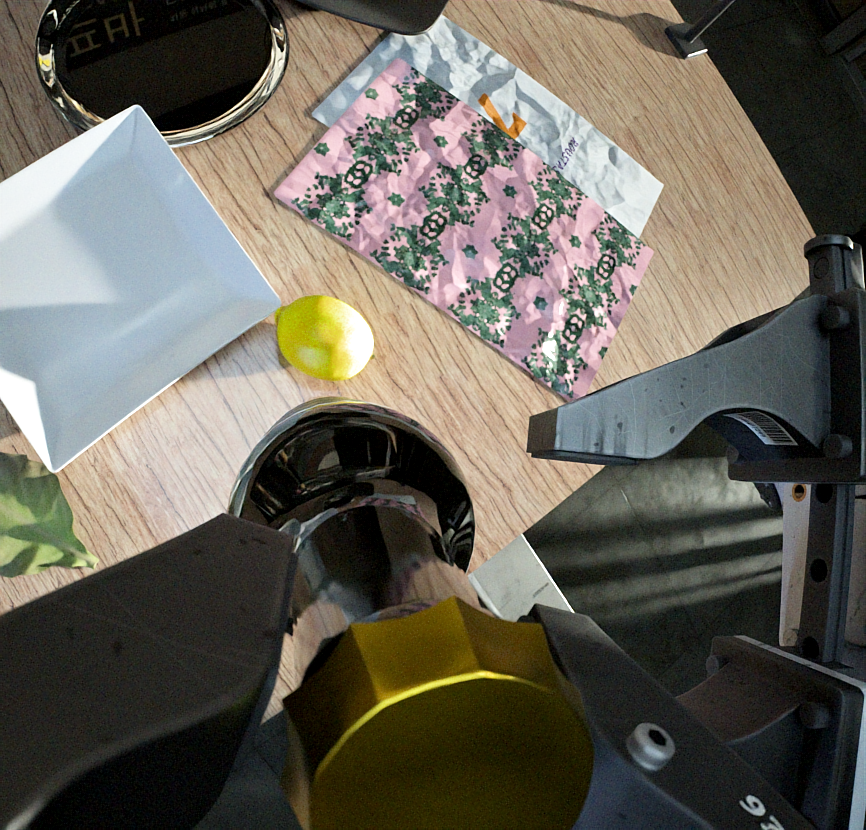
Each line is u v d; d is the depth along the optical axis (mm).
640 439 103
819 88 2113
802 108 2043
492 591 876
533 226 617
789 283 753
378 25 555
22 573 416
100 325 463
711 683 122
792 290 753
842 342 104
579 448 102
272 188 534
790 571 137
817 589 116
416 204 578
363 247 555
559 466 596
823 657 111
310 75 559
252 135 533
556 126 648
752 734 98
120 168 477
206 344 476
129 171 480
